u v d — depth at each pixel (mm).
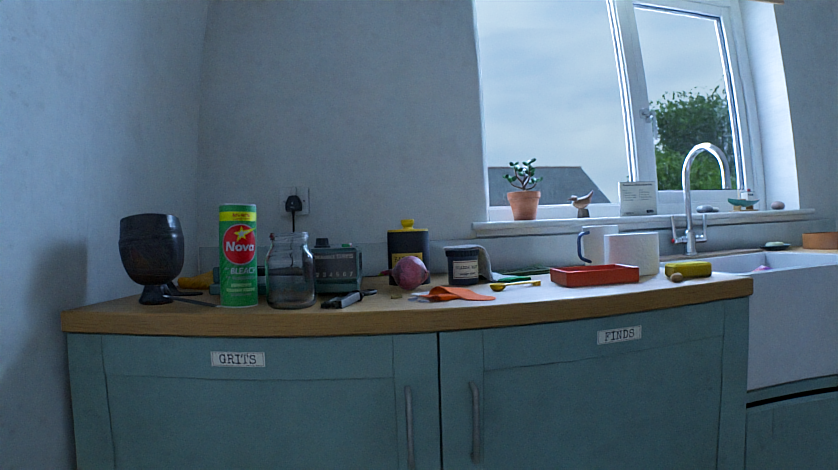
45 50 579
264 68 1265
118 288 786
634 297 671
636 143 1543
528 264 1274
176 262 702
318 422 627
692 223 1359
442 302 698
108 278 752
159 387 605
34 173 562
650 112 1536
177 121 1089
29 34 547
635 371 680
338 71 1286
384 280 1104
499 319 648
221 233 683
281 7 1280
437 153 1300
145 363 602
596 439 667
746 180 1611
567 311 659
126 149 833
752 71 1622
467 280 929
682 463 681
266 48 1269
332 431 628
